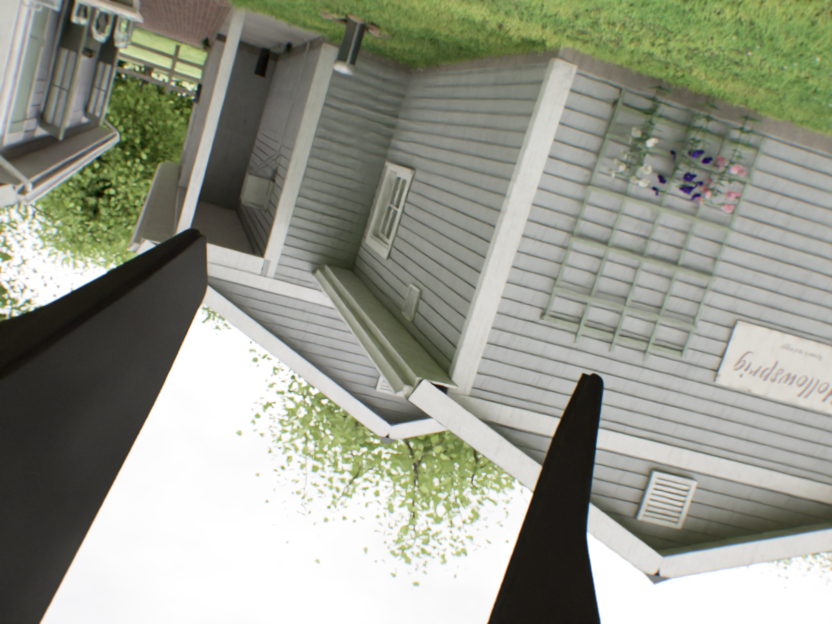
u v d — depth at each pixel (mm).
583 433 119
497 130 7188
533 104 6602
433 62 9572
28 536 134
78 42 11197
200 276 150
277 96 14116
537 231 6649
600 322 6917
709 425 7301
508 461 6741
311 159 10509
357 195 10711
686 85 6646
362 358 11150
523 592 99
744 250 7042
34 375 122
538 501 110
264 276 10677
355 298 9024
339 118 10486
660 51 5670
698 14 4462
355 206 10735
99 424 139
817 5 3811
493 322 6730
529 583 100
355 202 10719
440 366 7095
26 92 10554
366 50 10263
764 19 4254
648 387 7109
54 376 125
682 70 6061
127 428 146
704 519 7467
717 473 7384
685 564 7253
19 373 119
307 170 10528
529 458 6773
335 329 11003
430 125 9151
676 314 7024
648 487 7254
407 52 9211
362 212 10773
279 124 12893
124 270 136
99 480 145
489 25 6488
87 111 17219
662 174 6768
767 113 6742
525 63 6979
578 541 106
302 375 10801
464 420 6597
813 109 6180
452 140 8290
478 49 7818
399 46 9102
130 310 135
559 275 6723
